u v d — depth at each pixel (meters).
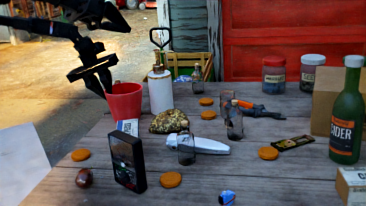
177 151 0.849
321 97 0.833
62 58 5.087
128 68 4.396
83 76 0.980
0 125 3.033
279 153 0.810
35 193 0.729
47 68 4.634
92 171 0.792
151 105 1.057
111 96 0.970
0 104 3.510
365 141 0.834
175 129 0.929
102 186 0.736
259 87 1.214
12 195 0.834
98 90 1.000
